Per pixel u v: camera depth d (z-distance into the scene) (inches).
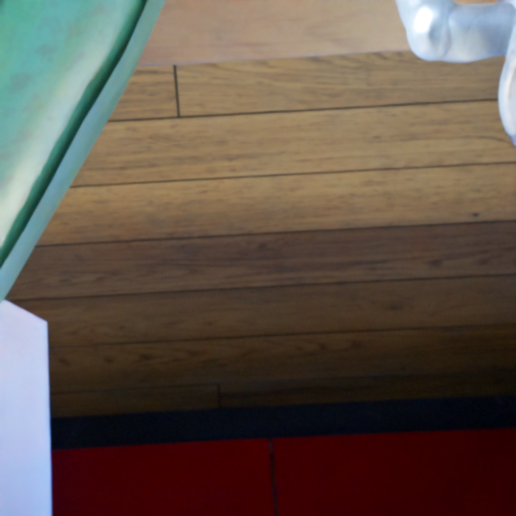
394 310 78.28
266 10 20.83
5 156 4.99
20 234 5.27
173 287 76.25
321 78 65.42
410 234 73.65
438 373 82.72
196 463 78.48
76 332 78.85
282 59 64.48
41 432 5.82
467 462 77.81
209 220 72.38
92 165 69.15
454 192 71.39
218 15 20.87
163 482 77.77
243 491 77.16
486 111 67.31
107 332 78.95
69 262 74.45
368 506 76.23
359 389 83.64
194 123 67.28
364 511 76.04
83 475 78.33
